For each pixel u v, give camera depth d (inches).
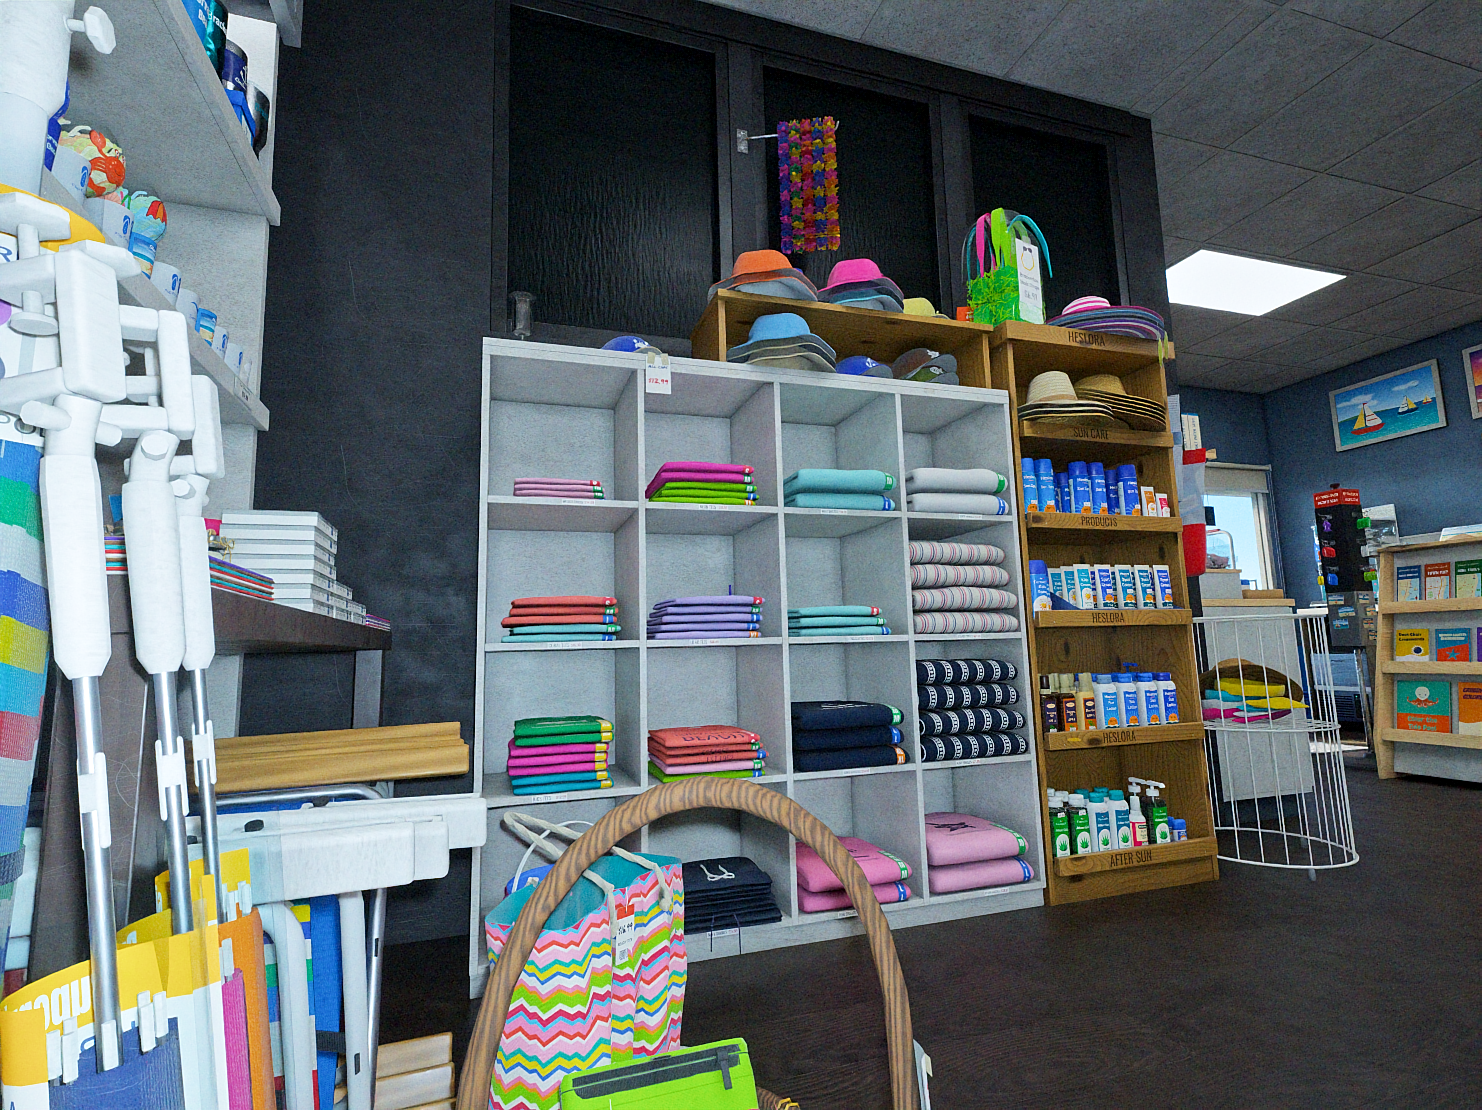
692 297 93.74
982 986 60.15
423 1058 49.70
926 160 107.91
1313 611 219.43
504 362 71.39
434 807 29.16
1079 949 66.93
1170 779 90.86
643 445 70.69
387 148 82.37
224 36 56.76
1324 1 100.64
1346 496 160.81
